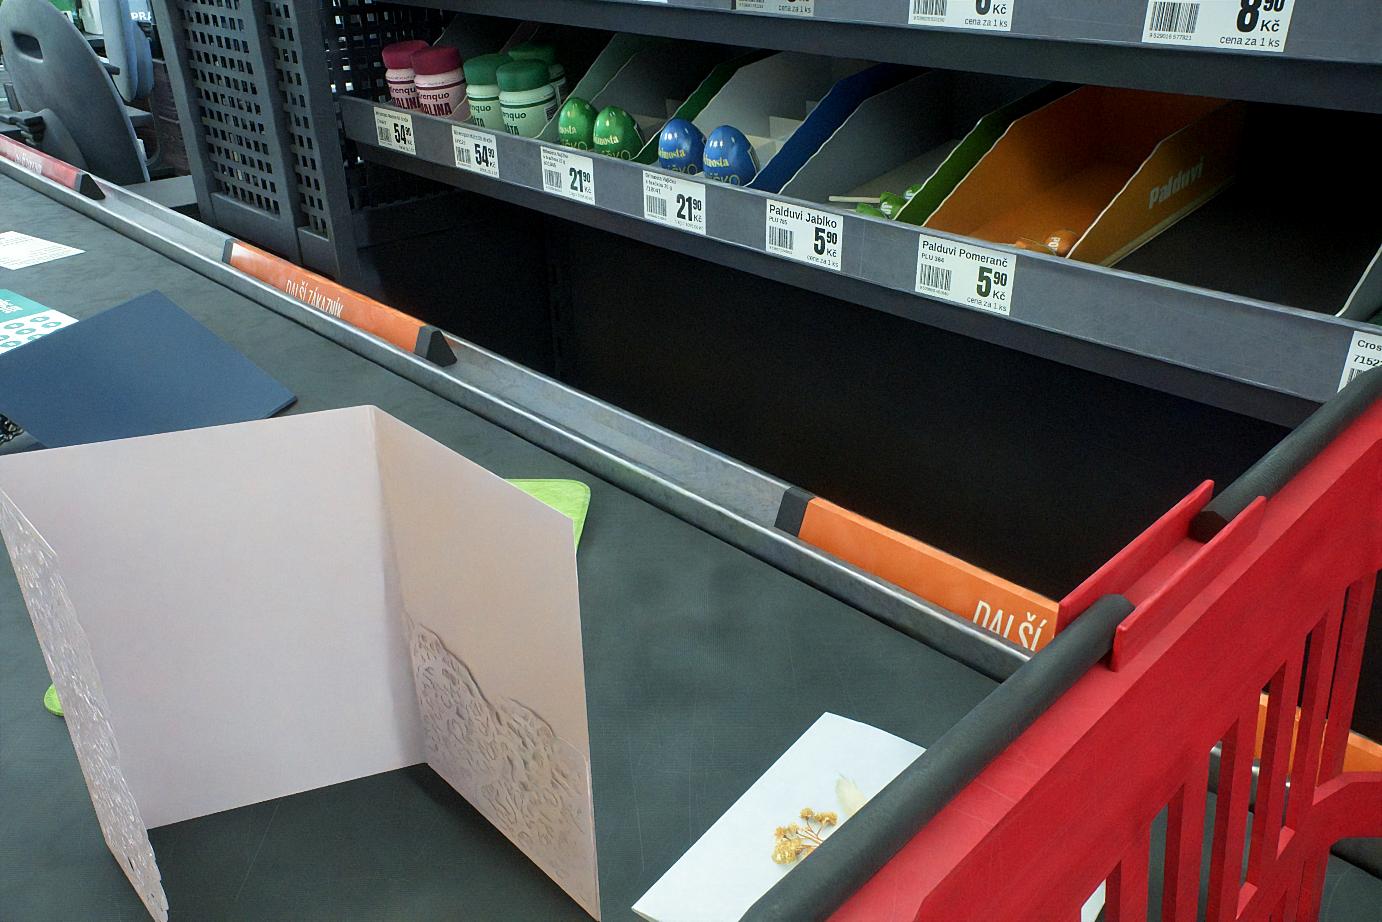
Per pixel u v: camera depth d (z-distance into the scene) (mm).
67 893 473
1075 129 855
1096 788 206
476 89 1057
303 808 512
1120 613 215
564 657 403
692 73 1100
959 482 1117
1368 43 524
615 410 858
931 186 794
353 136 1212
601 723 560
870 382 1157
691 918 448
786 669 596
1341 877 472
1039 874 195
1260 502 248
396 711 519
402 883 473
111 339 845
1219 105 808
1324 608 295
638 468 760
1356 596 320
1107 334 656
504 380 953
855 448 1203
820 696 576
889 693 578
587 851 439
